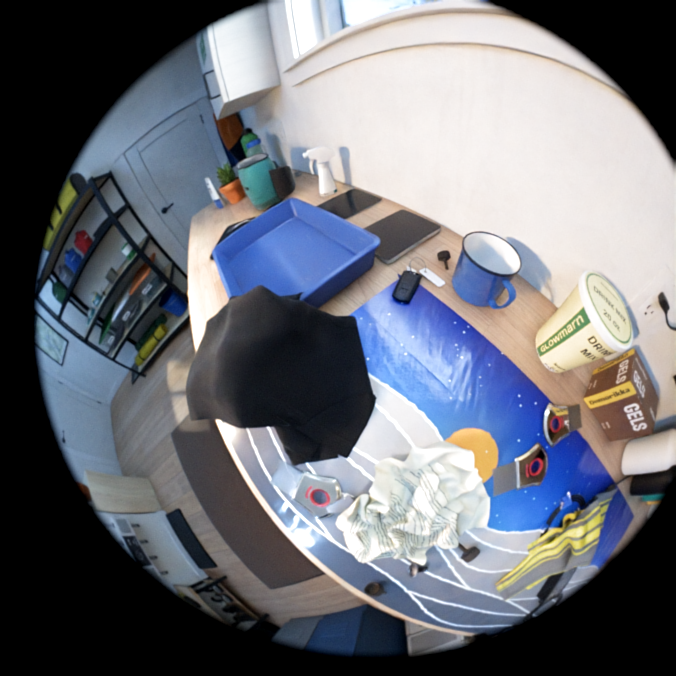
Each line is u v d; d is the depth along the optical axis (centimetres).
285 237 40.1
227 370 17.2
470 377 23.0
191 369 19.9
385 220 39.5
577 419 17.2
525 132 13.5
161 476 67.4
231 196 56.1
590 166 9.3
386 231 37.1
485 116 15.7
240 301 21.4
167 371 119.3
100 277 57.4
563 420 17.3
